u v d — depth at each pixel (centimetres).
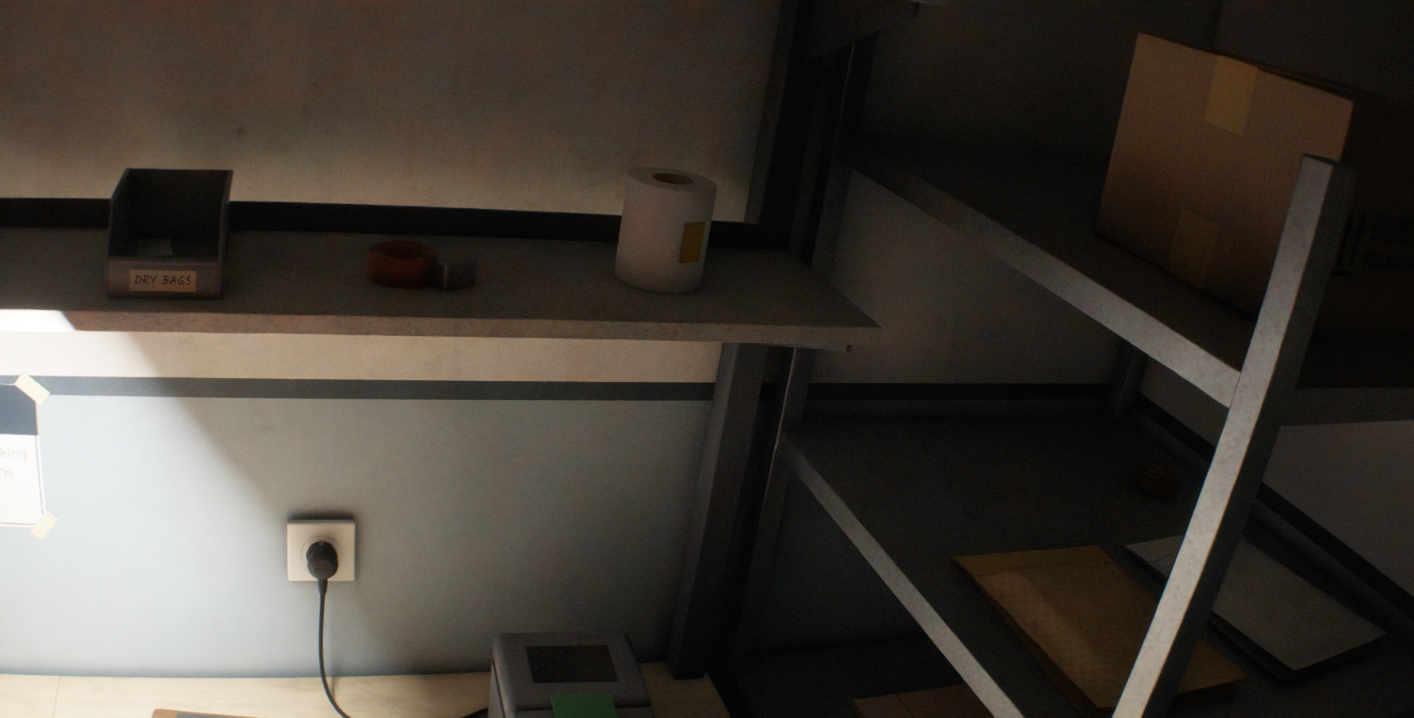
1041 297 158.3
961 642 108.5
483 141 125.2
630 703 130.4
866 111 138.4
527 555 148.3
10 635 128.8
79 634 132.0
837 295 122.8
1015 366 161.6
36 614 129.0
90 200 107.3
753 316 112.7
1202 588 79.3
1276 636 111.2
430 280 107.1
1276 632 111.6
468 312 102.4
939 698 157.0
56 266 97.4
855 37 115.8
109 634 133.4
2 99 105.3
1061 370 164.8
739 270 125.6
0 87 104.8
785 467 150.6
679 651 156.0
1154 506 142.2
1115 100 149.3
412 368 133.1
